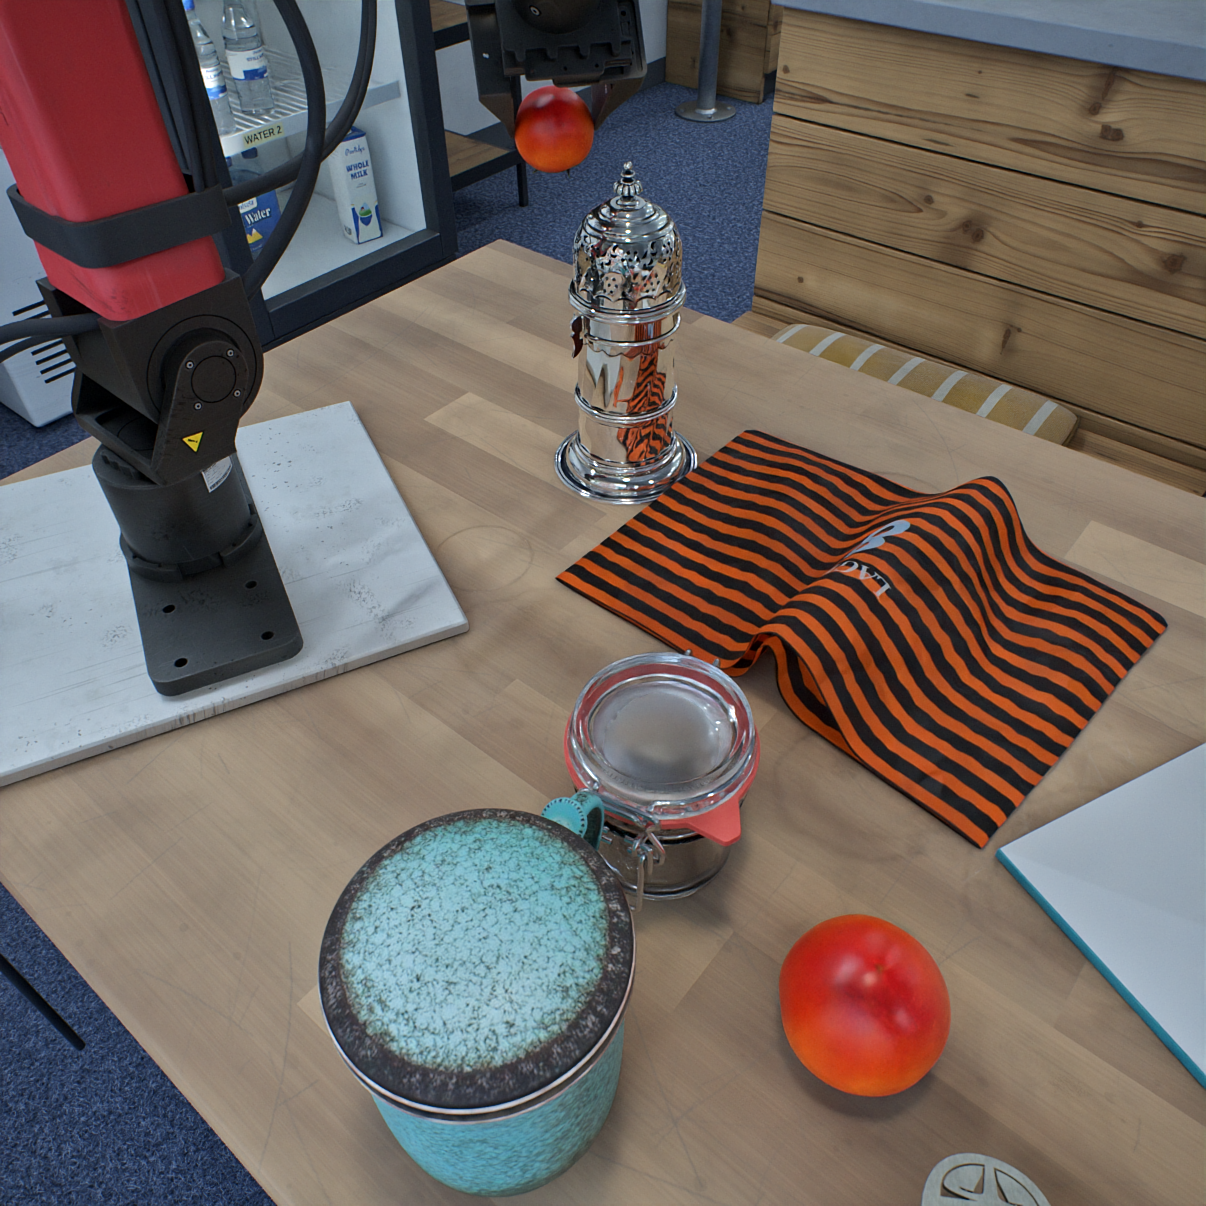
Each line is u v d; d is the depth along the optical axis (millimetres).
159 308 416
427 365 685
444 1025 234
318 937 380
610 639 493
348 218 2147
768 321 1313
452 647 490
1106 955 366
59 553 530
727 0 3152
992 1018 355
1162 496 571
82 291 412
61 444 1903
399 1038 234
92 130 374
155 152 394
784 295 1296
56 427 1945
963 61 1003
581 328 520
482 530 555
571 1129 269
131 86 377
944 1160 296
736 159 2931
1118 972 361
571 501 573
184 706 452
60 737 440
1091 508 564
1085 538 545
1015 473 588
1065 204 1015
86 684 463
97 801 426
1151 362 1046
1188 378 1031
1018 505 566
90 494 568
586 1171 321
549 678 475
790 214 1225
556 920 253
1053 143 991
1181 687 467
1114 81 930
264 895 393
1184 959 365
